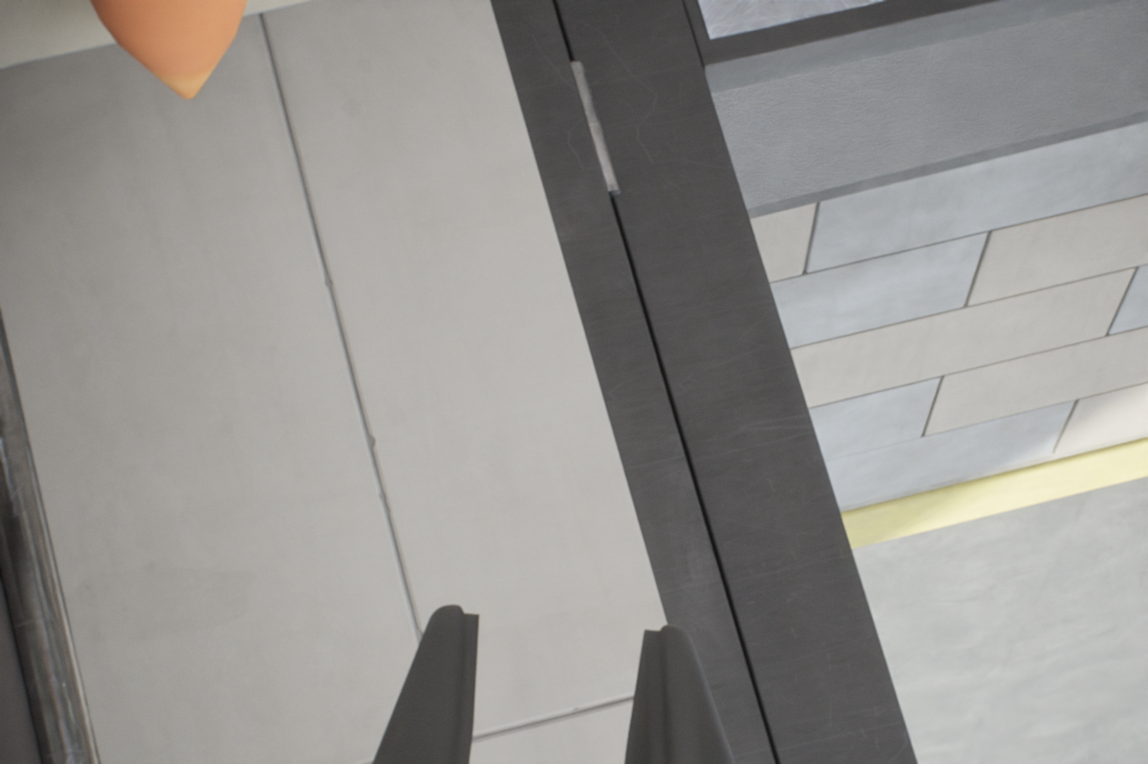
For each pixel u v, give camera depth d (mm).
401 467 1870
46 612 1035
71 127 1941
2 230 1913
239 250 1917
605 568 1853
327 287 1911
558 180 1980
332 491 1862
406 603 1838
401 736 181
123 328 1893
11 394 1055
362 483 1865
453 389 1891
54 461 1859
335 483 1864
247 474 1863
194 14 645
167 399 1878
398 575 1844
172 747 1798
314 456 1869
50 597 1037
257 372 1887
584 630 1838
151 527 1847
